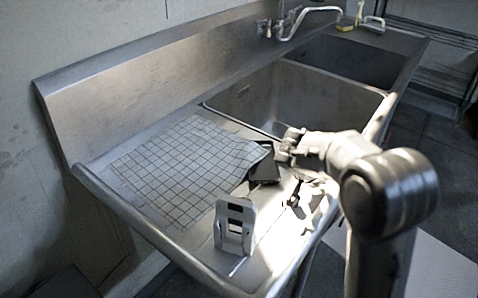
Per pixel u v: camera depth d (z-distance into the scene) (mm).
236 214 562
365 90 1205
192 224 666
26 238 782
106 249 1068
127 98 853
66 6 658
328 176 408
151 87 912
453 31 2619
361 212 323
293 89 1424
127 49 814
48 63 675
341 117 1332
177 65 966
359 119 1280
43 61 663
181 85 1017
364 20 1828
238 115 1309
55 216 840
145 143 887
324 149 407
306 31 1654
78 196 887
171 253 589
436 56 2874
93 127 792
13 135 665
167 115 1011
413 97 3069
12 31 586
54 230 853
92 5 709
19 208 737
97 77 748
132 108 881
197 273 556
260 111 1459
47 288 780
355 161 330
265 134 936
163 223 667
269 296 521
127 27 818
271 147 876
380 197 292
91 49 754
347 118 1315
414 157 321
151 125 964
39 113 700
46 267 870
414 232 318
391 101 1077
